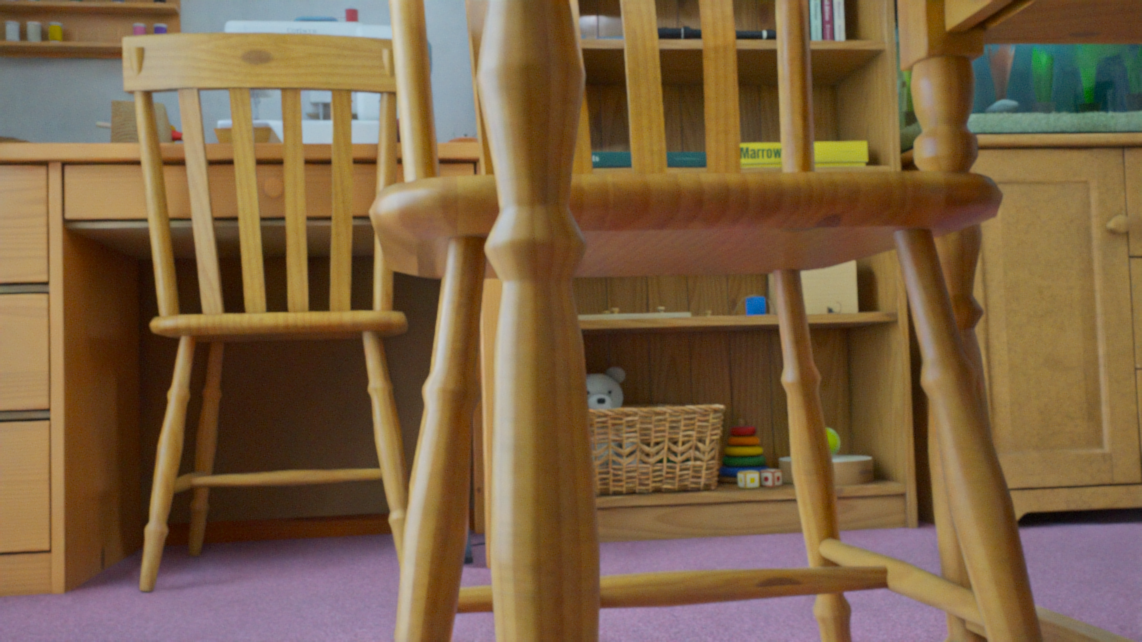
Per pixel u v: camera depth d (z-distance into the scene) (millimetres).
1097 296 2292
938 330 757
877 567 903
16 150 1883
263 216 1953
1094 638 797
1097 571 1781
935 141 1001
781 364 2585
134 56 1839
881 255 2407
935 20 999
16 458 1880
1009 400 2252
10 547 1872
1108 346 2283
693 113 2591
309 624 1562
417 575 681
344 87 1871
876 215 731
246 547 2340
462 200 687
